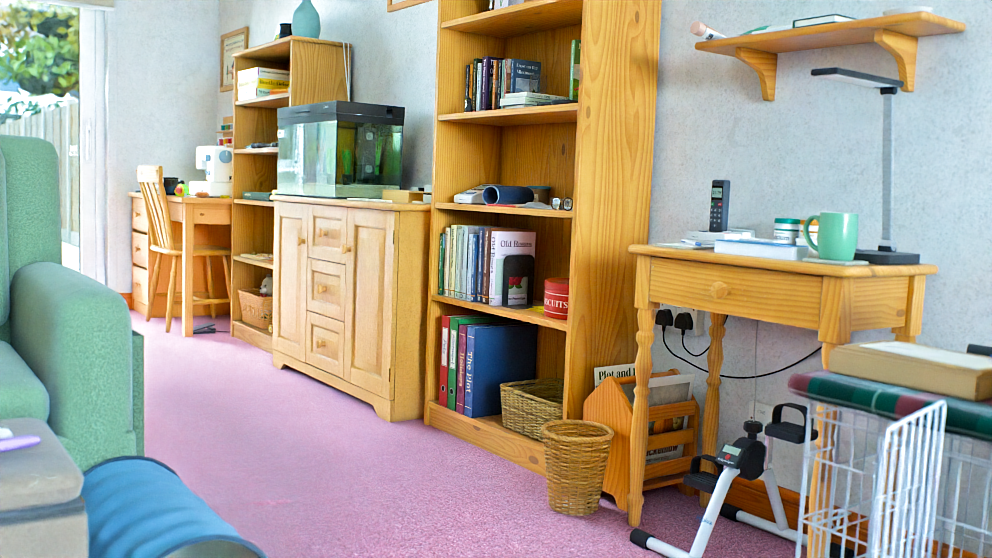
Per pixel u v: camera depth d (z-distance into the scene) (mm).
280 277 3973
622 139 2540
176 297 5378
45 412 1782
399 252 3125
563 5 2574
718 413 2397
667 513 2374
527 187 2931
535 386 2924
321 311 3612
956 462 1933
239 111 4665
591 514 2344
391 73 3924
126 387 1884
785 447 2297
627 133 2548
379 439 2959
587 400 2491
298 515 2249
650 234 2669
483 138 3170
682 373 2580
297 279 3808
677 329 2546
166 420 3075
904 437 1168
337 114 3485
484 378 2950
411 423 3178
